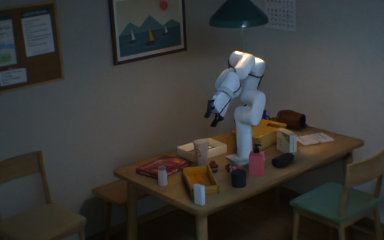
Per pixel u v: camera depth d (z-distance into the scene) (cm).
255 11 378.5
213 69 509.8
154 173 383.4
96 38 437.2
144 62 466.2
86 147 448.6
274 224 479.9
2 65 397.3
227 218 492.9
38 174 428.8
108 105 453.6
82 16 427.2
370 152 454.1
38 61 412.2
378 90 437.4
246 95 392.0
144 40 460.3
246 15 374.4
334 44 456.2
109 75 449.4
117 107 458.7
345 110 462.1
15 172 413.2
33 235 382.9
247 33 518.2
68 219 400.5
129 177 388.4
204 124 514.9
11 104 407.2
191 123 505.9
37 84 414.3
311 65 476.2
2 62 397.0
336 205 399.7
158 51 470.0
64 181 442.6
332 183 431.9
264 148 421.0
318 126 484.5
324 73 468.8
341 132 469.4
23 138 416.9
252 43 516.6
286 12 482.2
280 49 495.6
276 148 421.9
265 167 392.3
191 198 356.1
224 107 348.0
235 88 354.0
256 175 379.1
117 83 454.9
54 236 387.8
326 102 473.5
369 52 435.9
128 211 405.5
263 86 518.3
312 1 462.1
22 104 412.0
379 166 387.4
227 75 354.7
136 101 468.3
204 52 500.5
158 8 462.7
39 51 411.2
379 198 408.0
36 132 422.0
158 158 406.1
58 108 428.9
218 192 358.4
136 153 477.3
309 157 404.2
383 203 455.6
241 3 378.2
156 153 489.3
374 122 445.8
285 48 491.5
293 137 405.2
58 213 408.6
